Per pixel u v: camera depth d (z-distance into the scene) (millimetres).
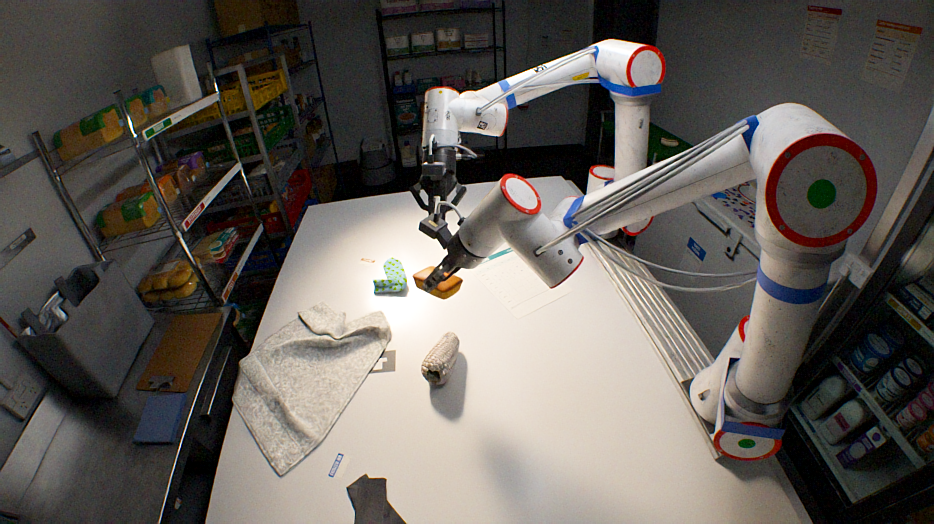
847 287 862
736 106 1800
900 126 800
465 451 666
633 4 3103
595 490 573
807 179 228
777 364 345
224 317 1024
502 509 565
